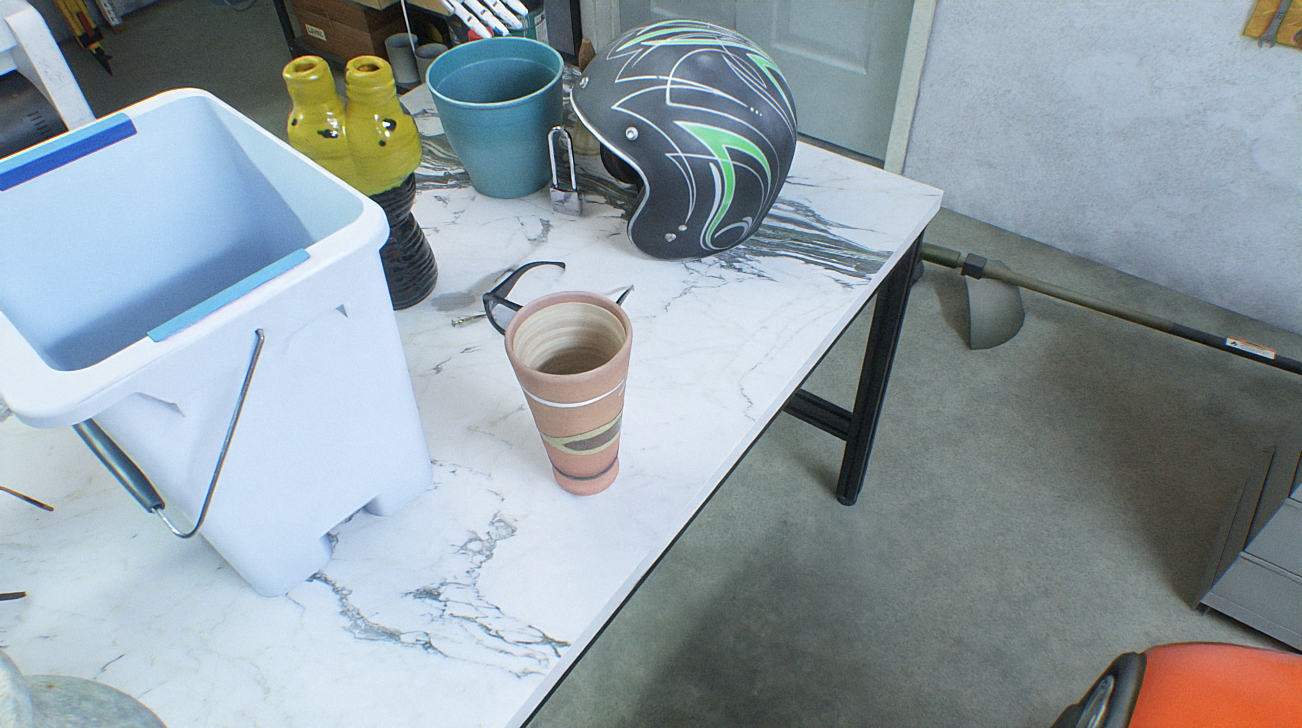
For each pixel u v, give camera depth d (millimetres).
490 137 1148
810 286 1110
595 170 1295
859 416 1564
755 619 1591
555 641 796
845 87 2461
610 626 1590
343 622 814
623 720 1473
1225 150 1889
